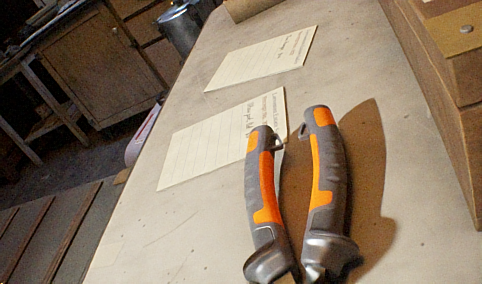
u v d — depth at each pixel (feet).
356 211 0.730
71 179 7.880
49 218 3.113
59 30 6.505
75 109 8.782
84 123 10.238
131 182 1.244
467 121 0.436
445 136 0.661
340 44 1.250
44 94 7.963
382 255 0.631
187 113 1.420
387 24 1.200
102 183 3.076
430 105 0.769
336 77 1.114
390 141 0.820
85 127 9.935
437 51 0.435
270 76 1.318
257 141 0.891
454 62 0.391
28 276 2.592
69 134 10.232
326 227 0.650
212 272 0.792
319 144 0.789
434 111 0.724
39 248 2.818
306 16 1.567
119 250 1.002
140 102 7.357
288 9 1.732
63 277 2.370
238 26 1.885
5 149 9.754
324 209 0.676
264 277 0.647
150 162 1.281
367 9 1.350
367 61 1.097
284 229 0.735
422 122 0.812
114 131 8.626
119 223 1.099
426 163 0.726
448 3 0.469
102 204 2.830
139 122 8.264
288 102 1.139
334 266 0.606
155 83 7.006
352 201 0.753
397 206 0.689
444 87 0.480
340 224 0.663
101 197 2.919
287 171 0.916
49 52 6.858
